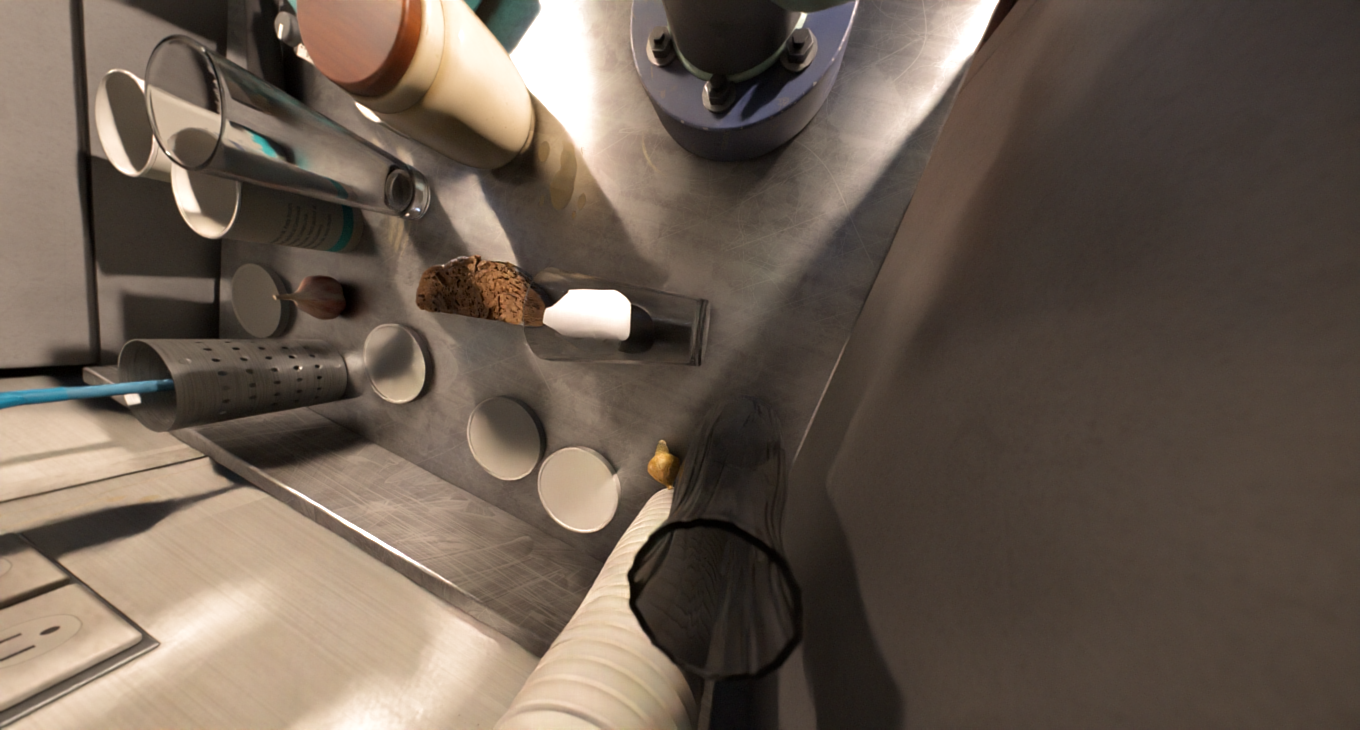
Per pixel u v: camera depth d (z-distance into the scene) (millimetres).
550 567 340
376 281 393
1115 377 103
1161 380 91
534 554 348
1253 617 63
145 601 240
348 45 214
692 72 236
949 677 119
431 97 237
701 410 318
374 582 302
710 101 232
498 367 368
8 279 348
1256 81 96
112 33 352
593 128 307
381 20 205
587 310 248
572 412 353
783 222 279
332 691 228
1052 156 171
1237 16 108
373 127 365
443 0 224
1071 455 107
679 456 330
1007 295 165
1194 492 77
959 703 112
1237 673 63
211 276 471
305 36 221
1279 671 59
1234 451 74
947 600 132
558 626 287
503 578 312
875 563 188
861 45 250
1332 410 64
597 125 306
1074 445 107
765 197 280
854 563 210
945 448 167
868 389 296
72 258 375
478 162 303
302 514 340
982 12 231
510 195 336
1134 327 103
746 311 296
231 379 330
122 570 252
